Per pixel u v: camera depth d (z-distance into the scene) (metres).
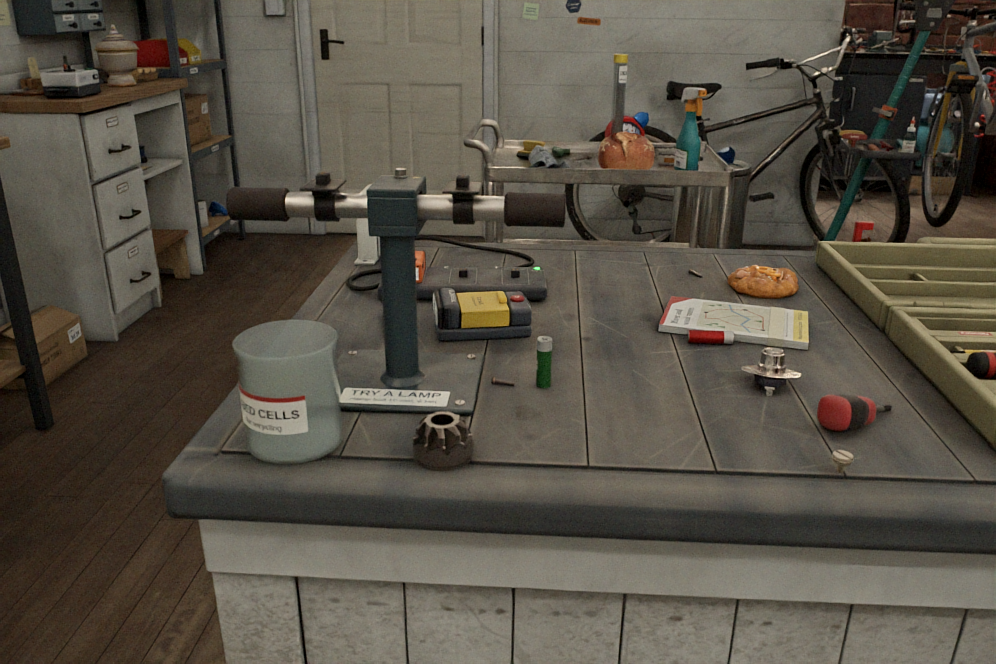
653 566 0.674
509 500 0.633
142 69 3.428
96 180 2.979
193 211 3.806
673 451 0.687
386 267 0.749
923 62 5.293
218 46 4.258
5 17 3.107
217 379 2.850
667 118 4.234
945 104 3.715
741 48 4.081
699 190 2.587
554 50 4.149
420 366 0.828
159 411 2.628
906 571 0.659
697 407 0.760
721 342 0.894
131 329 3.273
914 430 0.721
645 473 0.662
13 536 2.012
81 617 1.750
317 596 0.731
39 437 2.467
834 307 1.009
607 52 4.135
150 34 4.246
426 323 0.954
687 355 0.871
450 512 0.639
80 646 1.671
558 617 0.721
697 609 0.706
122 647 1.670
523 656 0.740
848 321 0.965
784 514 0.619
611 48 4.126
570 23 4.096
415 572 0.694
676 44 4.096
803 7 3.990
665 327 0.927
